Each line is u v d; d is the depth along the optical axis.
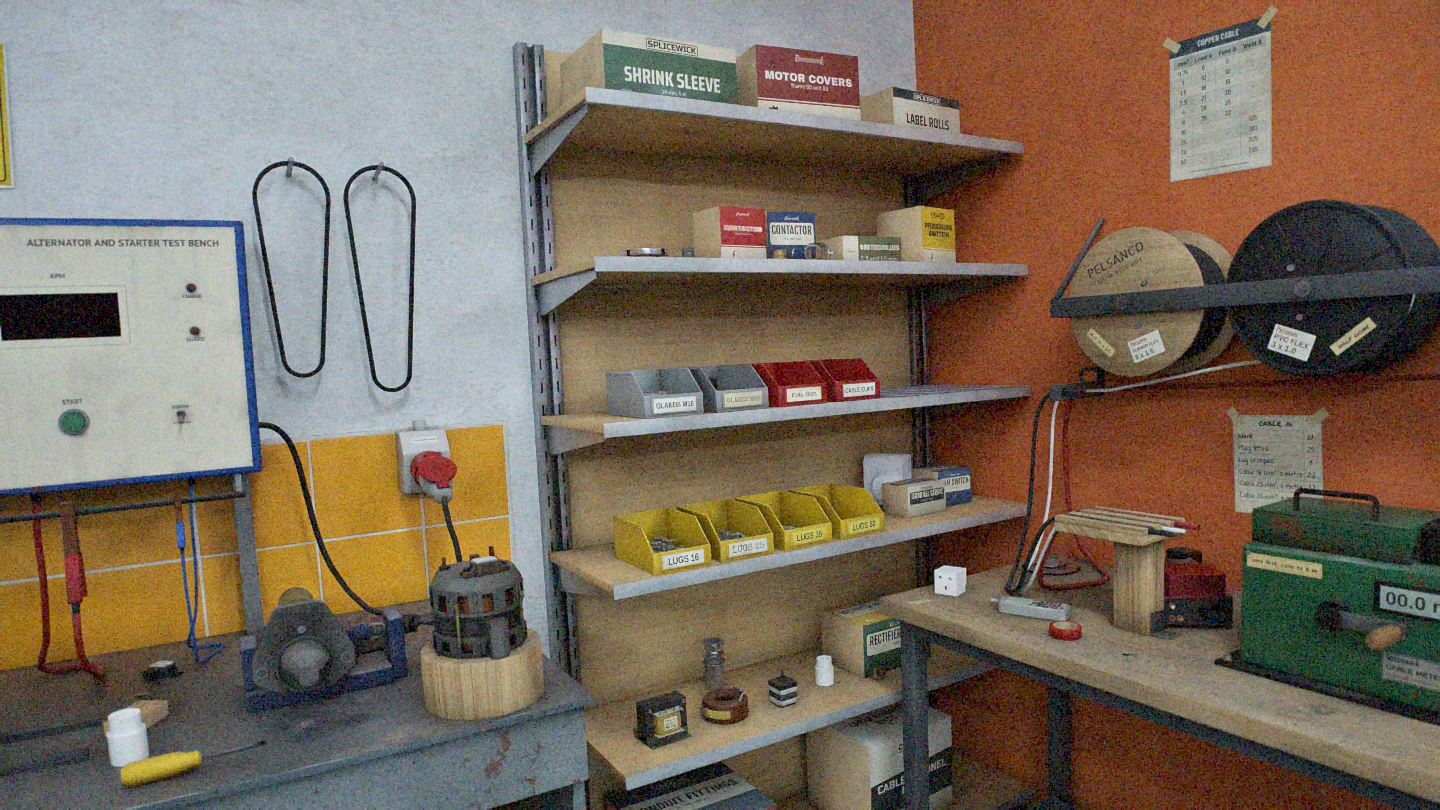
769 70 1.802
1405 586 1.107
